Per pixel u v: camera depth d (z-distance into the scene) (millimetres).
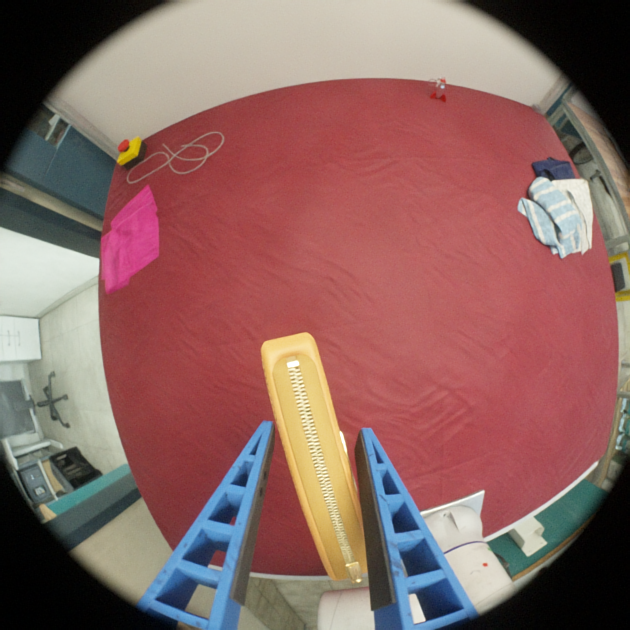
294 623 868
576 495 376
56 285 1071
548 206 345
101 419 1255
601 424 329
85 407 1276
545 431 363
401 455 396
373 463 77
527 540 360
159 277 459
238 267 444
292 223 441
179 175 476
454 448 387
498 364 391
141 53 218
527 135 411
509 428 377
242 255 445
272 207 447
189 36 232
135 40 172
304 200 443
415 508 55
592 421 338
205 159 467
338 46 347
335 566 65
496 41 213
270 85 460
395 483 67
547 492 338
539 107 384
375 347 415
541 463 354
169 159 484
